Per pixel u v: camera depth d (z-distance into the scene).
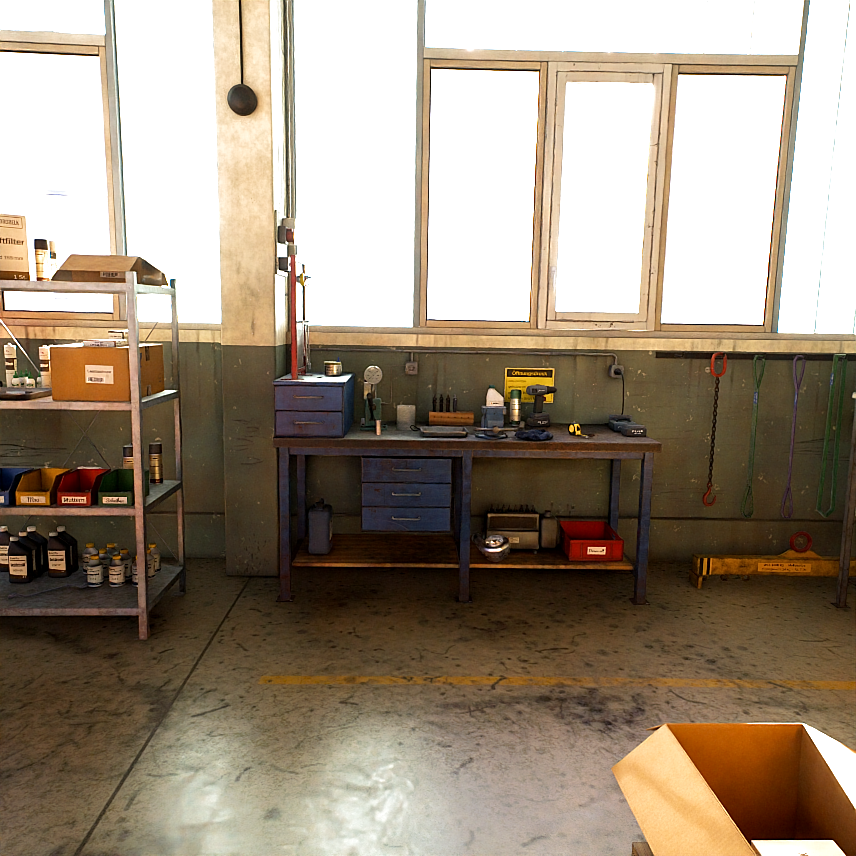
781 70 4.430
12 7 4.302
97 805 2.339
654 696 3.063
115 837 2.200
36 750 2.625
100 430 4.559
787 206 4.538
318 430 3.853
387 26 4.364
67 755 2.597
